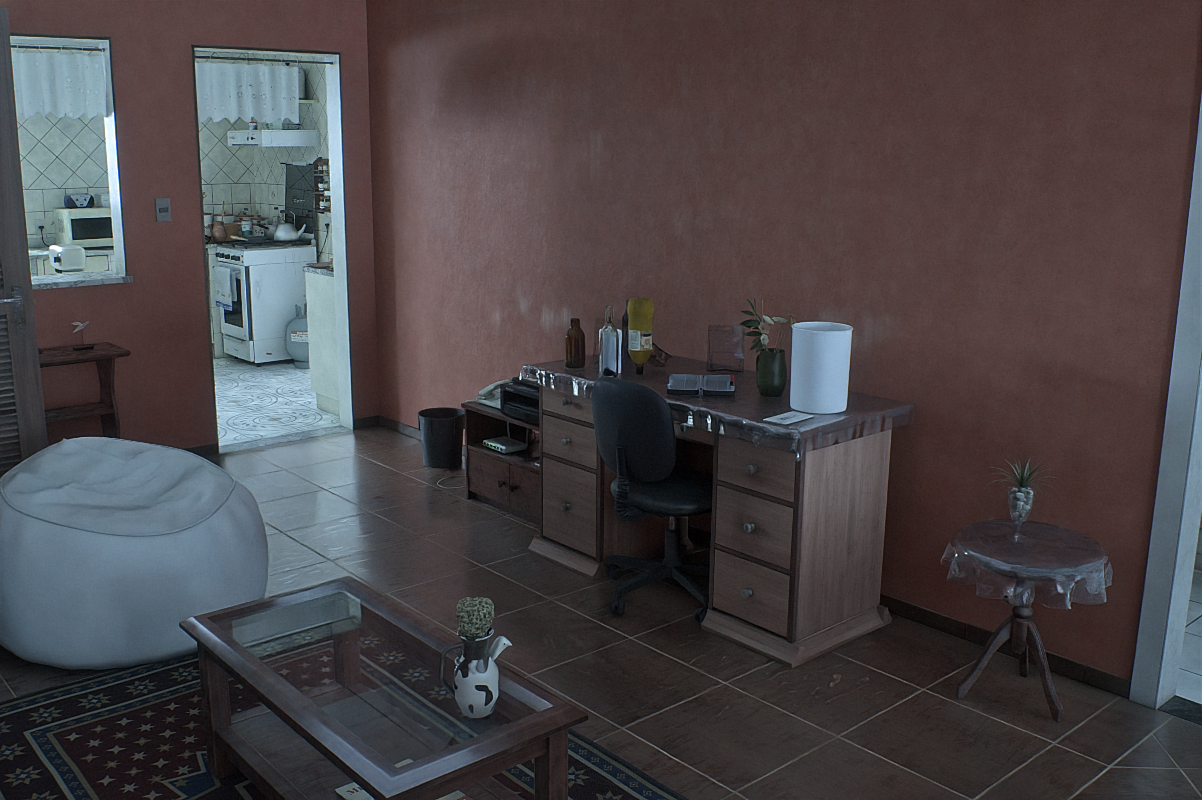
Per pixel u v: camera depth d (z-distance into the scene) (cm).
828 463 357.8
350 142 618.6
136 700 332.2
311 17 590.9
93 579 339.2
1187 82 300.3
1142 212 314.8
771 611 366.5
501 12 521.9
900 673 355.1
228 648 268.1
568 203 504.7
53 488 360.9
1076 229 330.2
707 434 379.1
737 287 435.4
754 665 360.6
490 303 560.7
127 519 355.3
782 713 329.9
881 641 378.2
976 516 369.6
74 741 308.4
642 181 466.9
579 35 483.5
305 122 836.7
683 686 346.3
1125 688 337.1
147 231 554.2
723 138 430.0
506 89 527.1
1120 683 338.2
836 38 384.6
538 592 418.5
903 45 365.3
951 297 365.4
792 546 355.7
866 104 379.4
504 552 459.0
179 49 548.7
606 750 307.6
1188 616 397.5
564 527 444.5
